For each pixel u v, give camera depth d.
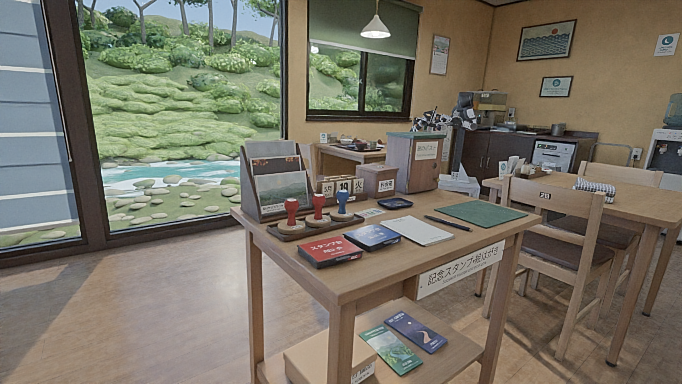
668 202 1.487
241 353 1.439
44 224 2.115
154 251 2.355
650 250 1.292
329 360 0.619
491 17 4.458
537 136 3.648
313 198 0.769
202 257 2.297
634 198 1.534
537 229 1.479
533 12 4.074
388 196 1.088
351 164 3.565
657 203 1.461
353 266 0.604
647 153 3.127
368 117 3.580
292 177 0.875
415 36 3.693
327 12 2.971
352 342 0.604
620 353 1.538
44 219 2.109
